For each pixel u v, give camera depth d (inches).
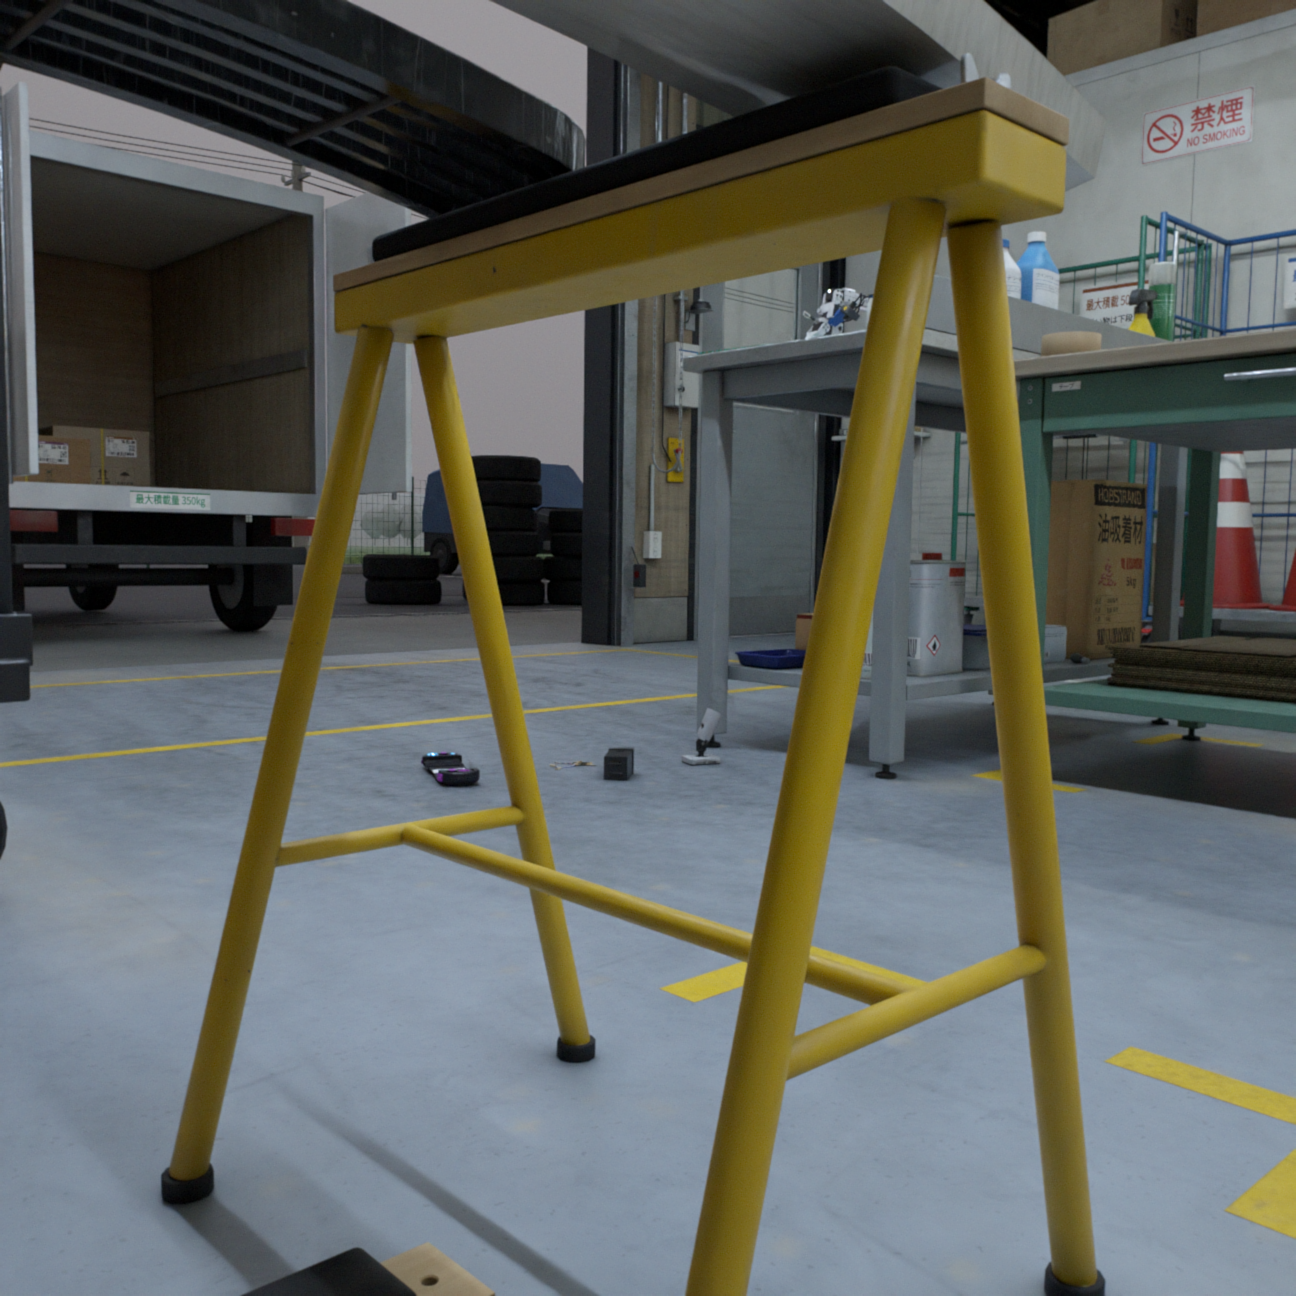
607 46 23.51
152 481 277.31
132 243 249.07
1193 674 90.09
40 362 259.59
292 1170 33.88
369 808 80.29
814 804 20.12
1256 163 193.48
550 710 129.24
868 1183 33.63
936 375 93.91
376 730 113.83
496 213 29.66
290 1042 42.55
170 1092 38.56
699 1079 40.06
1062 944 26.01
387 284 33.22
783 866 20.10
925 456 240.65
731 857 68.91
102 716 120.30
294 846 33.88
